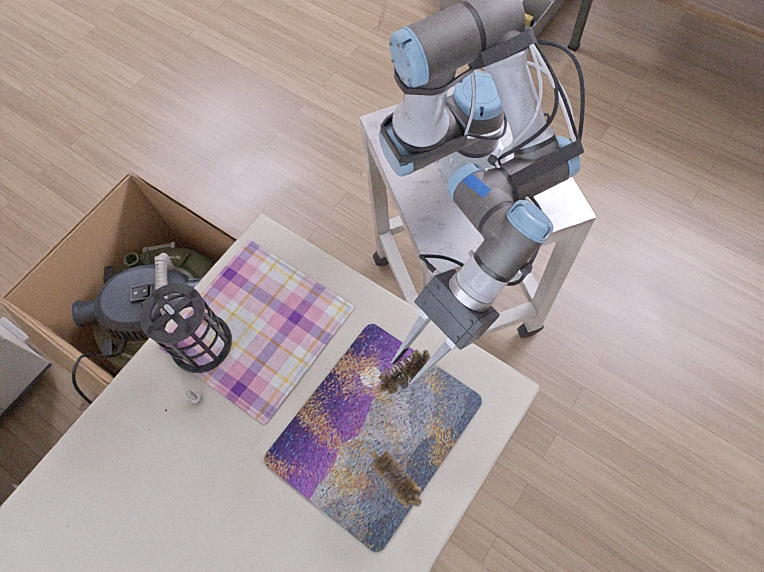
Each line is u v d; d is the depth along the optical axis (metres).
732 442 1.570
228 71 2.196
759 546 1.468
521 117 0.847
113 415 1.052
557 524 1.512
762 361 1.653
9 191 2.028
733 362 1.656
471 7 0.789
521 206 0.797
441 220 1.154
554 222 1.139
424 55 0.774
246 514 0.972
